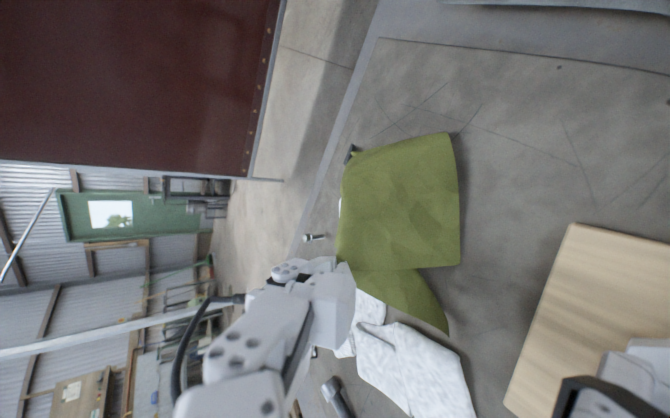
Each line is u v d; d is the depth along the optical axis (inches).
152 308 171.04
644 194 5.89
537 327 7.04
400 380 11.02
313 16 65.52
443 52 10.05
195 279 196.11
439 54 10.19
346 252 9.36
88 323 151.90
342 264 8.91
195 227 188.94
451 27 10.12
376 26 13.65
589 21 6.88
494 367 8.44
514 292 7.96
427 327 10.48
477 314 8.86
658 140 5.71
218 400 2.92
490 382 8.55
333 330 5.85
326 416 16.78
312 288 6.30
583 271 6.30
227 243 152.61
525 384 7.27
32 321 142.73
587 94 6.69
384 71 12.68
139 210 160.55
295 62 74.39
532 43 7.93
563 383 4.22
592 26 6.83
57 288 158.56
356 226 8.96
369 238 9.03
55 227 144.12
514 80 8.04
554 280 6.74
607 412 3.40
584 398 3.70
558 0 6.40
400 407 11.21
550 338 6.81
